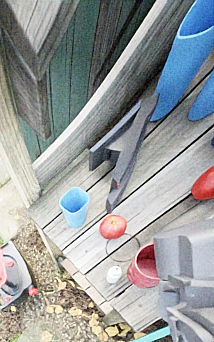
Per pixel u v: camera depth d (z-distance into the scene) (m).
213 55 0.566
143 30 0.530
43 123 0.361
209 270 0.204
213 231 0.197
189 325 0.191
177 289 0.234
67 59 1.150
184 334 0.207
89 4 1.132
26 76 0.334
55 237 0.603
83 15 1.129
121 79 0.549
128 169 0.519
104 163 0.596
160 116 0.563
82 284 1.047
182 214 0.505
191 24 0.519
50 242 0.940
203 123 0.539
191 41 0.486
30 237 1.529
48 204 0.632
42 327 1.360
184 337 0.208
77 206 0.565
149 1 1.388
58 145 0.556
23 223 1.571
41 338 1.345
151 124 0.575
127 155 0.499
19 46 0.324
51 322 1.346
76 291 1.333
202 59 0.511
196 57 0.498
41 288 1.419
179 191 0.518
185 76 0.515
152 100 0.507
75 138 0.571
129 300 0.503
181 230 0.230
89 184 0.599
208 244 0.197
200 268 0.204
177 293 0.236
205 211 0.494
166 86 0.526
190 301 0.214
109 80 0.538
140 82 0.594
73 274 1.080
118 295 0.542
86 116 0.545
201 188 0.469
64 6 0.295
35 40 0.297
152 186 0.540
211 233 0.197
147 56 0.563
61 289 1.370
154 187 0.538
